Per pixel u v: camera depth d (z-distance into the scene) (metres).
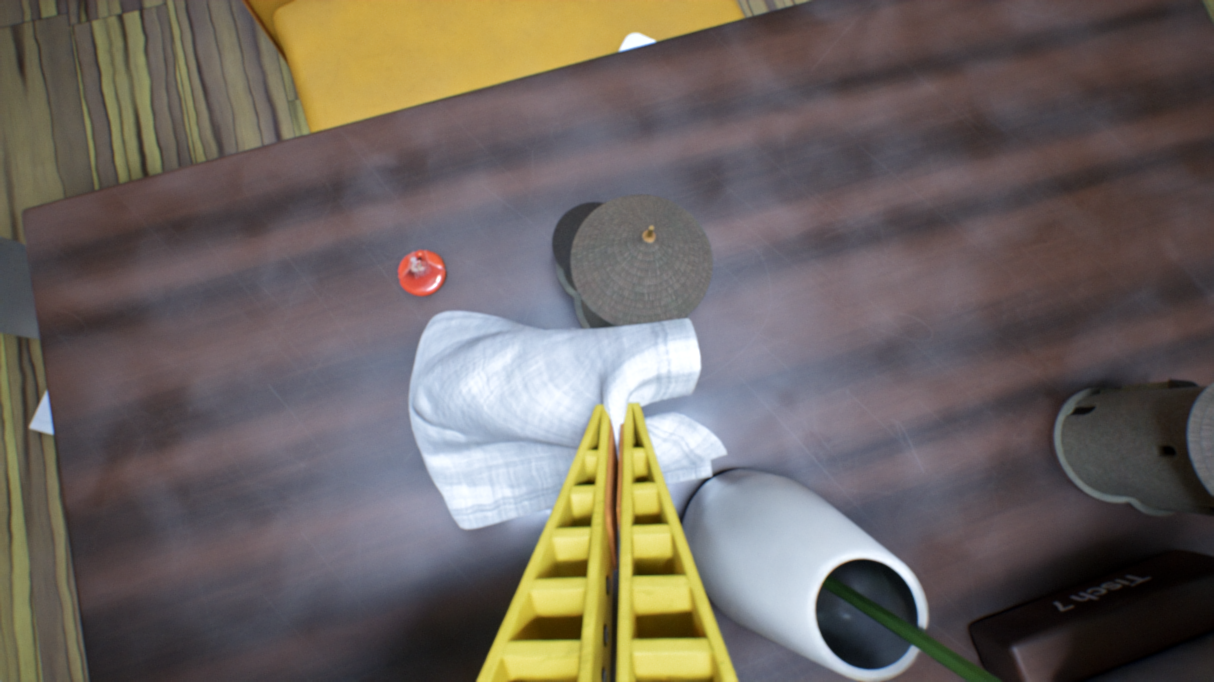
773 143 0.325
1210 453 0.225
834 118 0.329
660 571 0.115
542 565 0.108
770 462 0.293
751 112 0.328
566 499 0.121
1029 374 0.304
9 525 0.973
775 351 0.303
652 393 0.154
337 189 0.313
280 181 0.313
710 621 0.092
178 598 0.274
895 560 0.165
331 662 0.270
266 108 1.125
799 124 0.328
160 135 1.108
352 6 0.648
